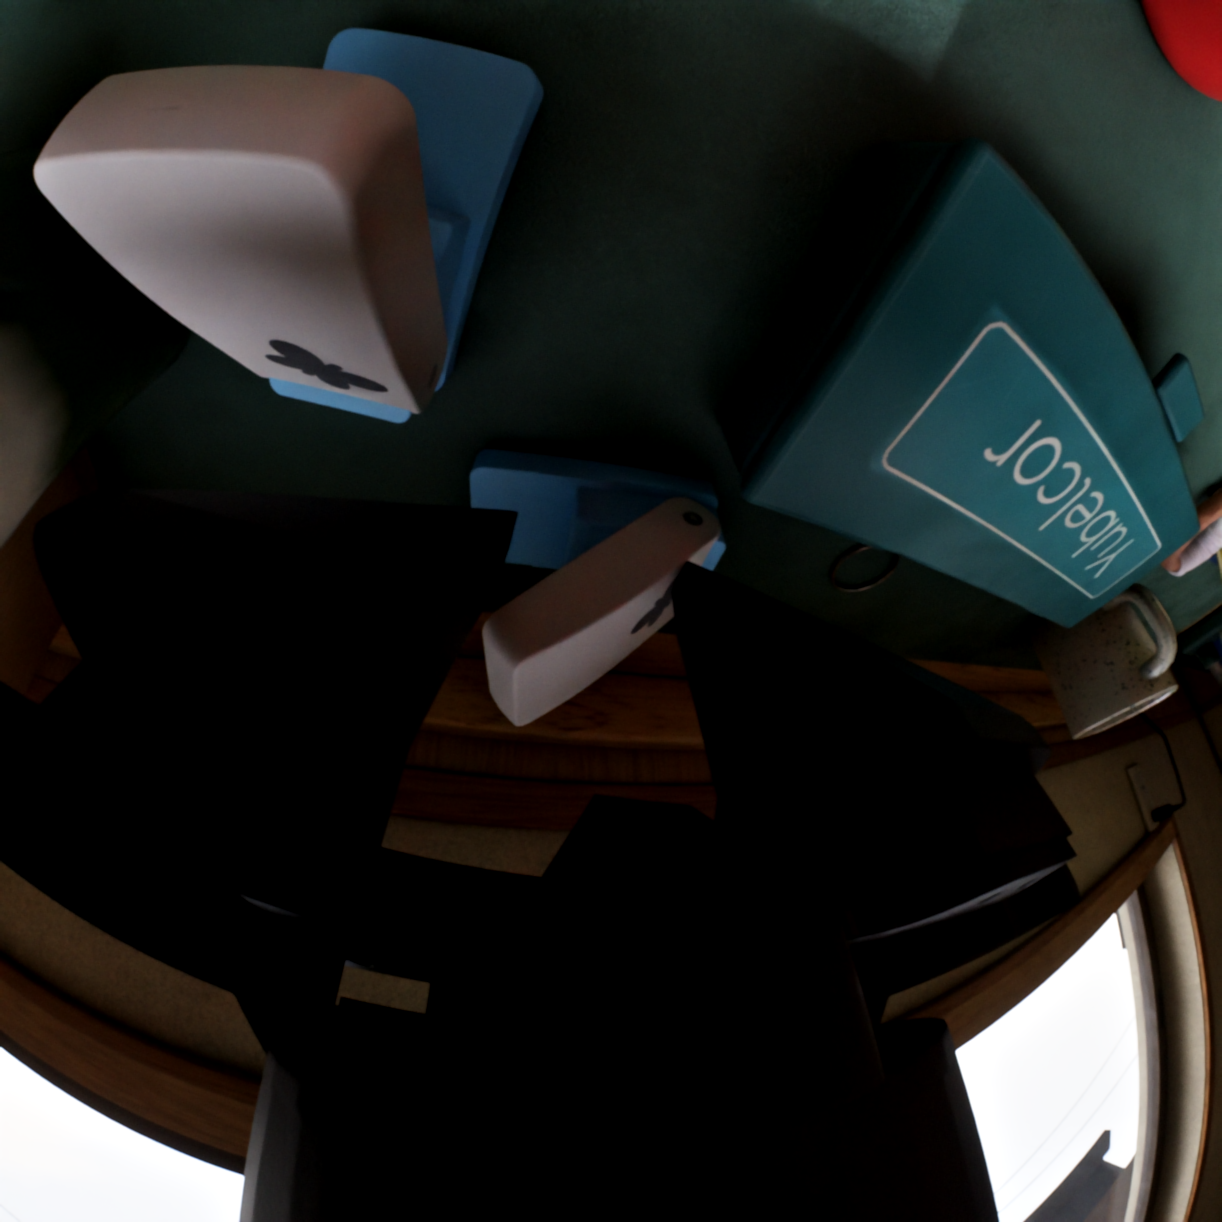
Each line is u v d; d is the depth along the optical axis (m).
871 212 0.053
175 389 0.083
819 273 0.070
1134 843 0.275
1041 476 0.081
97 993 0.068
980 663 0.262
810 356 0.072
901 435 0.076
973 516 0.095
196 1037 0.082
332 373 0.059
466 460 0.121
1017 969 0.171
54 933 0.071
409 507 0.053
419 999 0.131
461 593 0.066
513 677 0.085
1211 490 0.105
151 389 0.080
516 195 0.063
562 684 0.106
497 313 0.085
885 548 0.108
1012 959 0.176
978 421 0.071
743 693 0.074
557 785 0.204
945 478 0.085
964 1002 0.157
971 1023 0.147
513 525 0.095
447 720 0.196
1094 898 0.214
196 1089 0.063
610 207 0.067
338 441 0.110
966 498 0.090
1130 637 0.146
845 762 0.050
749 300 0.083
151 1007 0.079
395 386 0.062
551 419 0.111
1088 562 0.110
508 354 0.094
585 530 0.113
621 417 0.112
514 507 0.125
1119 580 0.120
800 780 0.057
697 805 0.215
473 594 0.074
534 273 0.078
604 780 0.215
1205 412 0.074
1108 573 0.116
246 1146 0.055
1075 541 0.101
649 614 0.116
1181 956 0.198
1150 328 0.061
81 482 0.088
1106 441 0.068
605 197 0.065
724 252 0.074
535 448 0.119
